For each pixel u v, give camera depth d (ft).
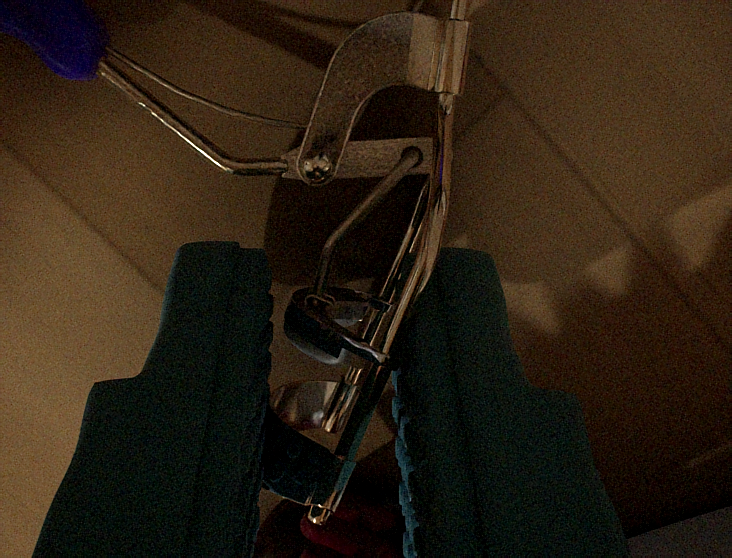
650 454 0.537
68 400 0.504
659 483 0.543
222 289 0.383
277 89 0.462
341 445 0.381
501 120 0.474
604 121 0.477
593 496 0.290
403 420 0.395
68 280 0.485
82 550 0.263
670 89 0.474
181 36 0.452
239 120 0.466
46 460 0.514
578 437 0.315
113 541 0.266
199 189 0.475
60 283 0.485
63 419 0.508
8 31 0.408
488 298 0.388
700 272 0.505
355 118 0.415
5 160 0.464
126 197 0.474
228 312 0.372
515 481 0.293
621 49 0.467
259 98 0.463
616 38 0.465
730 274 0.506
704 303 0.511
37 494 0.520
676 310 0.511
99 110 0.460
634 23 0.463
